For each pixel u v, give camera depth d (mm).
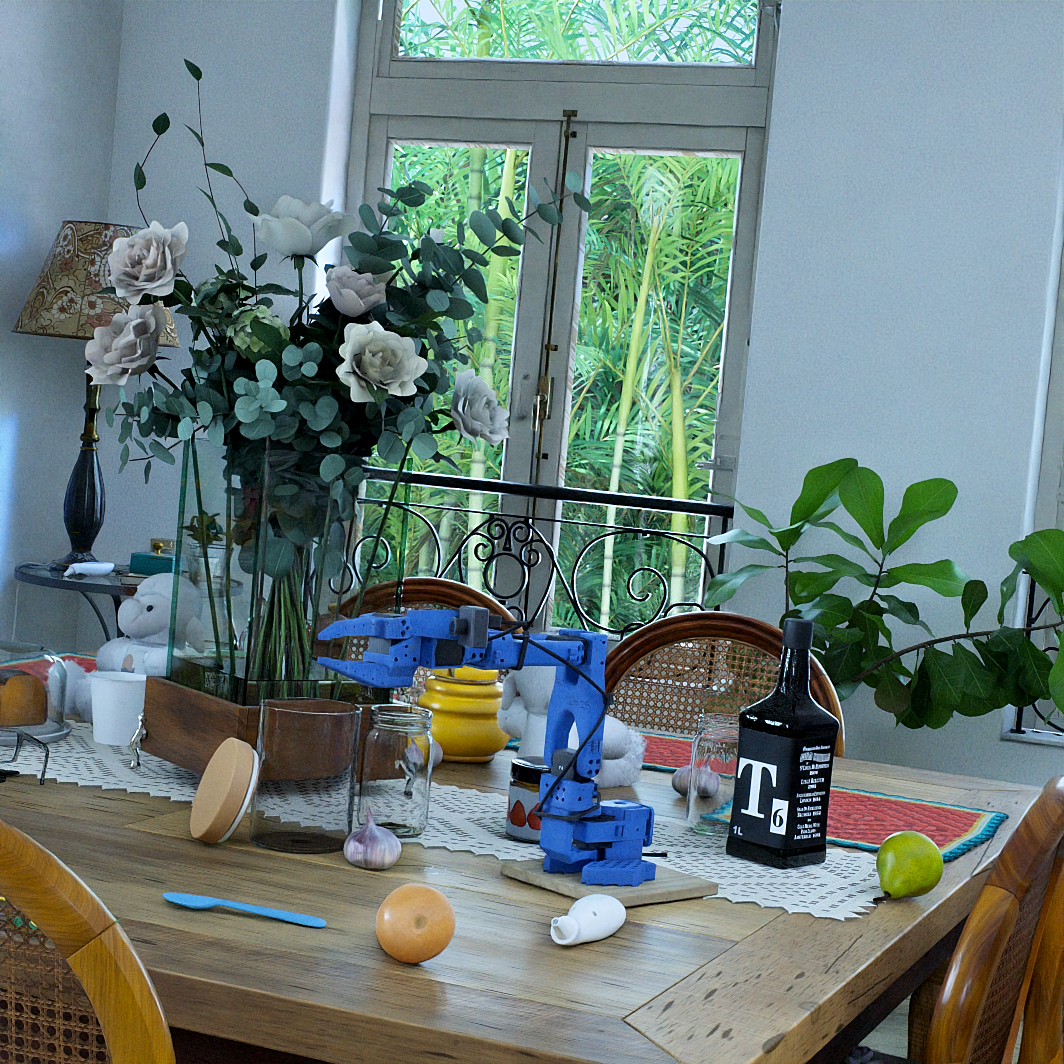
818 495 4775
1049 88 4894
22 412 5624
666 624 3459
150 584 3015
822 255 5109
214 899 1973
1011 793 3016
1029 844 1890
